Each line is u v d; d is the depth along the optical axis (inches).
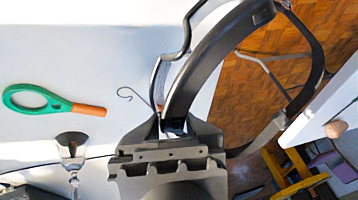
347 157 132.36
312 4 50.49
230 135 96.79
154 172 5.34
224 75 61.20
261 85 71.76
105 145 19.86
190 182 5.55
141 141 5.90
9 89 11.65
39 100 13.30
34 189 21.05
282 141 39.68
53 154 18.33
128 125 18.52
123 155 5.91
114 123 17.66
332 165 144.58
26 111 13.19
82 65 12.33
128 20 11.10
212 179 5.58
